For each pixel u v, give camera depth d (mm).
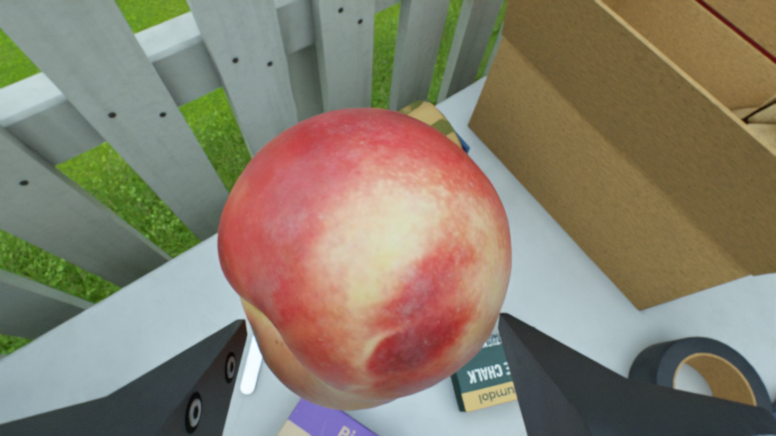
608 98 350
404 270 91
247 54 416
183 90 426
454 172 105
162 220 1210
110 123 381
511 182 535
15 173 362
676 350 421
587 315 477
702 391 455
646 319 481
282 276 95
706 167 309
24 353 414
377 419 418
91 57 326
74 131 387
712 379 450
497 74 462
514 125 485
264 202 98
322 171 96
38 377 407
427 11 541
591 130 399
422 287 92
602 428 81
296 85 584
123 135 400
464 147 425
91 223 464
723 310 493
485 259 103
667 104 302
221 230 106
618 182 406
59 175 398
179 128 436
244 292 104
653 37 525
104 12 306
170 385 95
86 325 428
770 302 502
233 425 405
